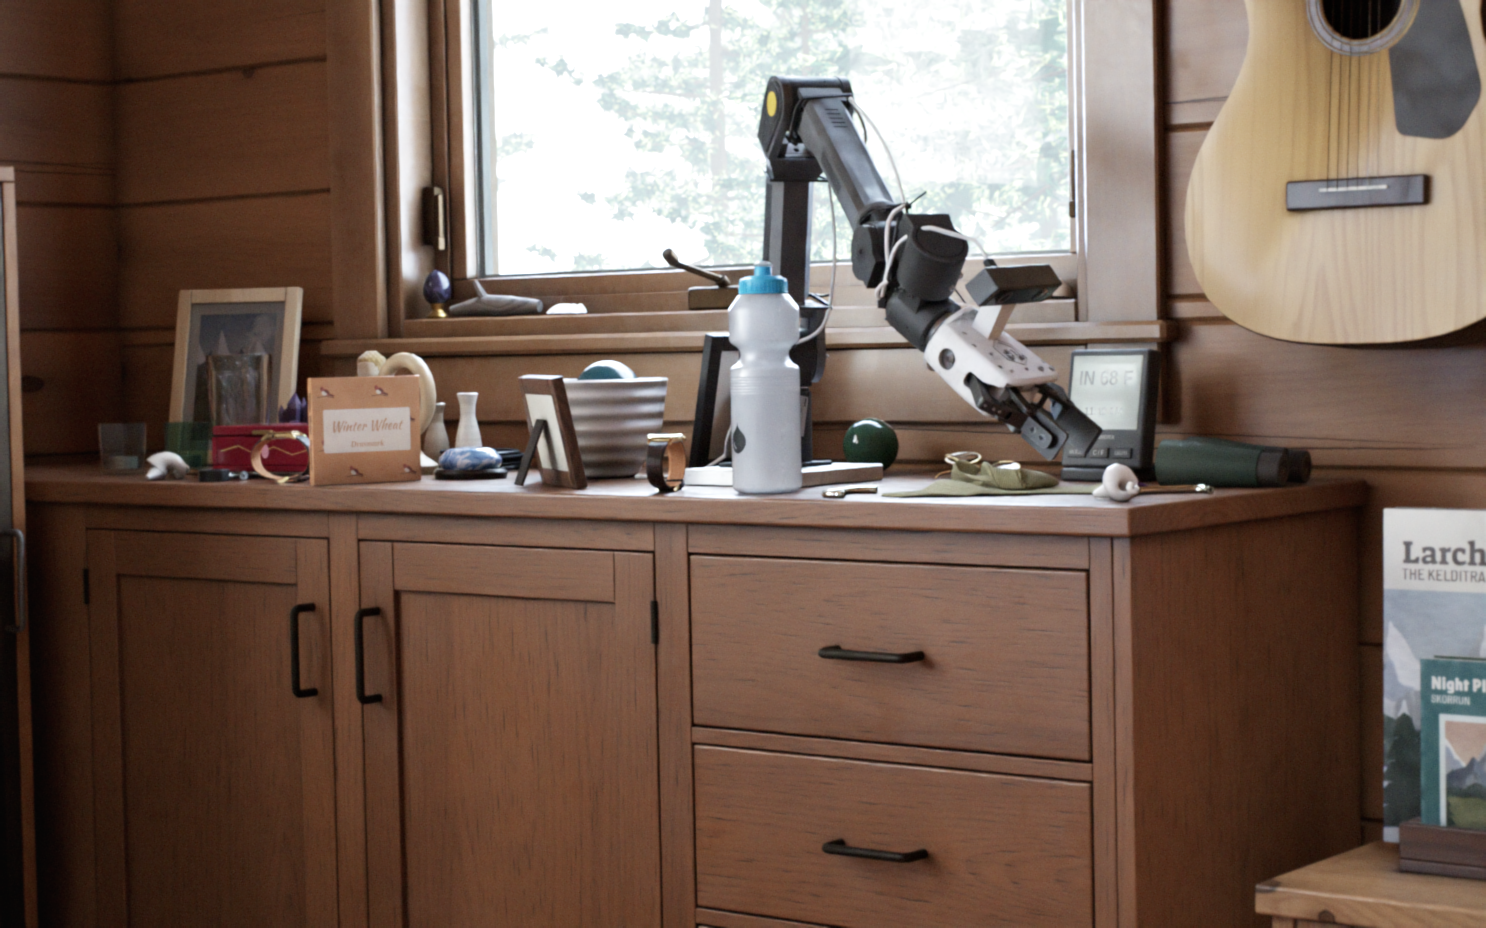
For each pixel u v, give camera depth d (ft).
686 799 9.301
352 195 12.367
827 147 9.204
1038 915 8.428
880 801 8.788
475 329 12.017
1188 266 9.777
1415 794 8.372
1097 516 8.162
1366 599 9.405
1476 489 9.137
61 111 13.250
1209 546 8.544
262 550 10.599
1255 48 9.008
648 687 9.385
